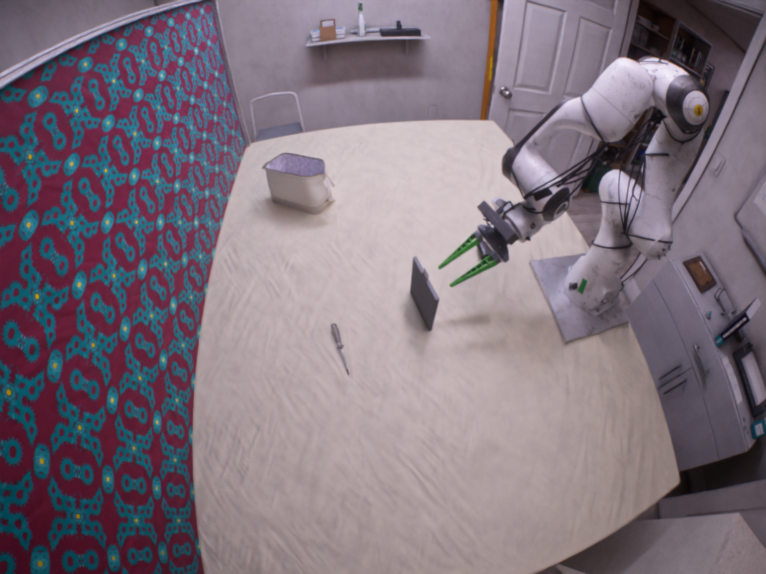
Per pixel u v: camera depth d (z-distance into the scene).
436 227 1.029
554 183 0.565
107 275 0.441
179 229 0.755
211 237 0.974
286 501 0.564
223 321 0.839
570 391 0.690
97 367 0.374
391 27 1.790
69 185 0.325
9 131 0.165
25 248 0.231
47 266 0.280
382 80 2.205
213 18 0.838
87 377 0.342
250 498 0.561
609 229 0.641
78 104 0.306
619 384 0.680
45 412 0.224
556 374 0.721
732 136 0.681
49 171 0.269
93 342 0.377
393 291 0.888
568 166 2.104
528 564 0.441
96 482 0.274
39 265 0.261
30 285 0.240
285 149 1.361
